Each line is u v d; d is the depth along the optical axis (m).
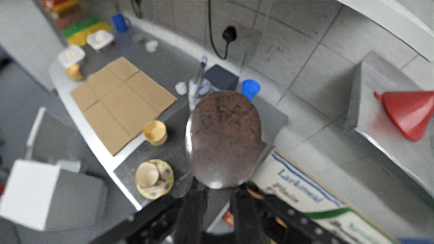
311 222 0.067
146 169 0.378
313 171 0.709
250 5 0.381
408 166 0.156
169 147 0.473
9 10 0.747
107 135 0.468
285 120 0.565
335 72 0.354
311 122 0.526
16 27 0.868
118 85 0.579
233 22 0.449
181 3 0.525
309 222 0.067
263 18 0.386
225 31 0.468
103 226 0.999
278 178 0.670
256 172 0.791
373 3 0.078
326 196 0.560
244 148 0.108
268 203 0.086
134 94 0.560
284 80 0.490
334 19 0.273
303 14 0.312
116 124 0.491
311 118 0.515
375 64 0.266
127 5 0.755
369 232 0.491
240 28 0.447
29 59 1.116
